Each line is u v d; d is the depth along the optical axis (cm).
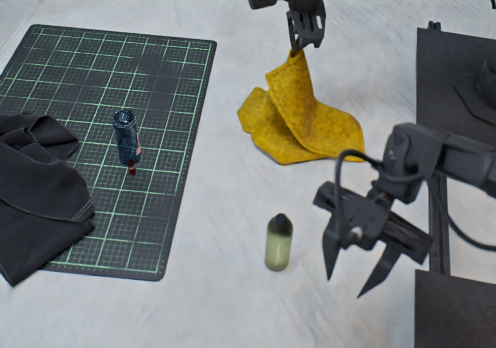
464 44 144.8
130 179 114.4
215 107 129.8
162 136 122.6
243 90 134.1
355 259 105.2
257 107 127.8
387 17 156.7
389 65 143.0
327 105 132.2
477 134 123.7
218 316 96.4
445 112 127.7
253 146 122.5
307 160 119.7
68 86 131.4
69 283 99.0
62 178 110.1
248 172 117.6
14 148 116.0
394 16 157.2
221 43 145.3
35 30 144.4
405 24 155.0
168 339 93.3
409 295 100.9
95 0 154.8
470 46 144.4
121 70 136.0
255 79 136.9
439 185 114.9
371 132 127.1
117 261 102.0
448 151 69.6
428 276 99.8
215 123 126.4
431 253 104.4
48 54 138.5
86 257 102.2
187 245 105.3
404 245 73.2
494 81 125.1
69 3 153.3
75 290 98.2
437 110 128.0
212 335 94.1
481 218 112.9
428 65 138.5
